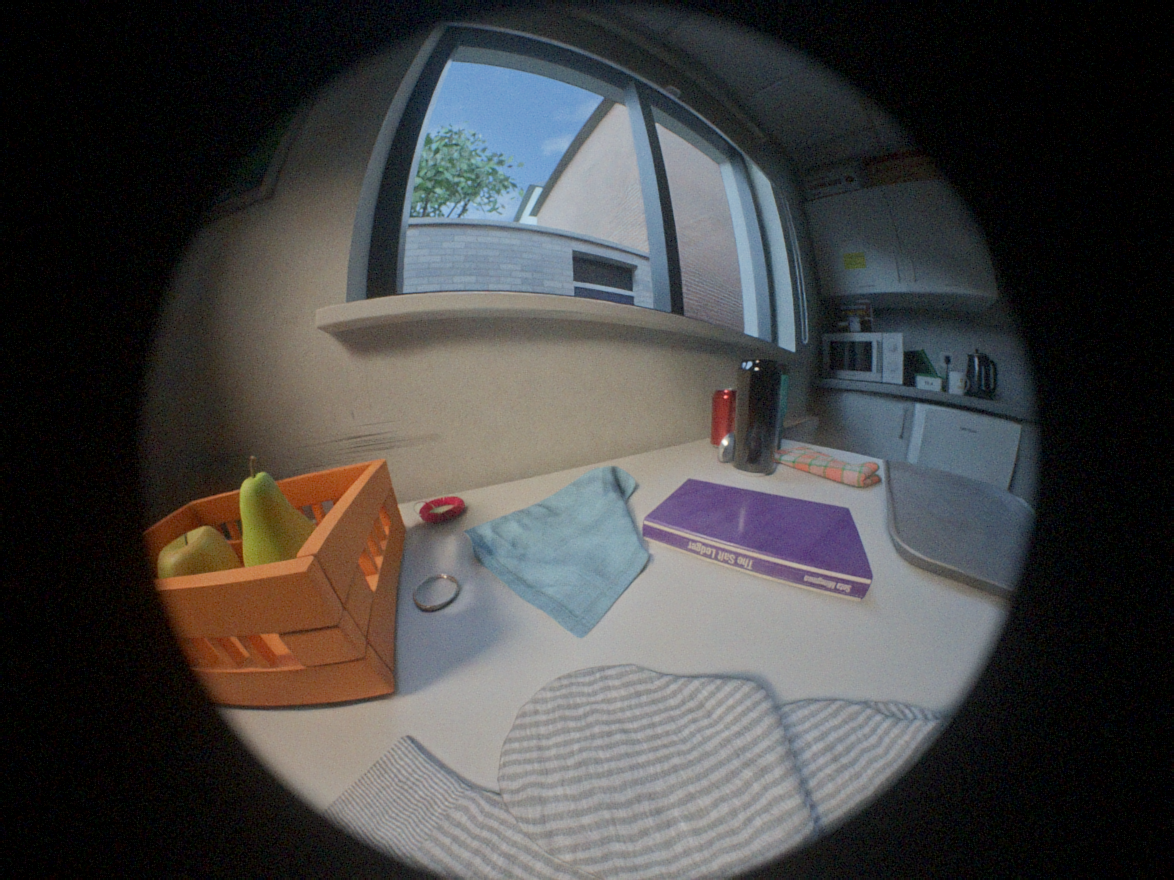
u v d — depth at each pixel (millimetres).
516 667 100
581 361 405
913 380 760
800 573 124
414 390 294
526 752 55
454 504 282
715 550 165
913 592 77
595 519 236
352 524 99
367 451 275
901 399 625
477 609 138
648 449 515
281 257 142
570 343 389
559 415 406
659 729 62
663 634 117
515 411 370
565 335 382
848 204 596
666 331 480
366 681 61
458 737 60
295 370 201
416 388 295
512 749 56
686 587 150
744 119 450
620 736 61
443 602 136
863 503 202
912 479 215
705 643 106
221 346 118
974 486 122
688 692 76
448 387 316
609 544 194
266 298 148
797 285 817
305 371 210
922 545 105
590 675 93
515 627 126
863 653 64
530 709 75
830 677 63
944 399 422
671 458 435
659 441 526
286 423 206
